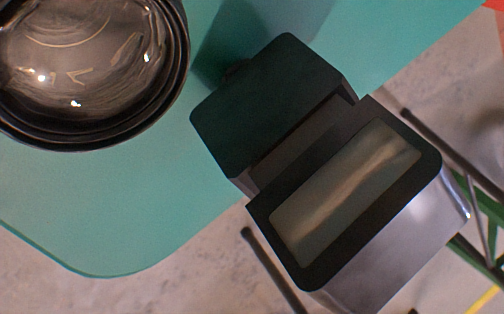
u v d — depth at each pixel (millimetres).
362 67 334
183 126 283
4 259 1041
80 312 1189
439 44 1450
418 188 176
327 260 173
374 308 190
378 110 206
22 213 256
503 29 1572
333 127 210
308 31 300
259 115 235
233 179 218
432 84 1505
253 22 279
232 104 248
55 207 264
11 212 253
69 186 263
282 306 1564
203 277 1346
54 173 256
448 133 1643
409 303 1954
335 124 211
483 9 1486
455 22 363
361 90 342
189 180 300
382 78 348
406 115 1464
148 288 1265
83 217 274
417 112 1521
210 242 1309
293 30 295
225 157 227
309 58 245
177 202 302
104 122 168
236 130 235
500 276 1579
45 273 1102
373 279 181
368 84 343
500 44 1594
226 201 321
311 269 174
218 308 1423
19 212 255
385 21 328
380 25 327
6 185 246
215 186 312
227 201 321
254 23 280
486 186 1235
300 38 300
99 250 288
